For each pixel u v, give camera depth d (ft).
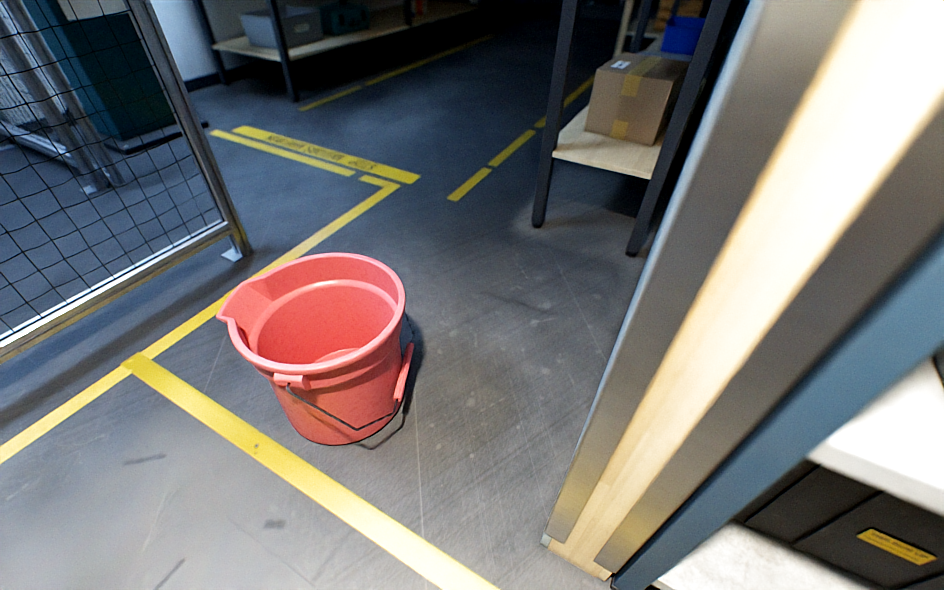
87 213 5.144
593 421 1.521
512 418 3.113
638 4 19.279
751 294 0.967
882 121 0.689
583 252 4.696
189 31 8.329
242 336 2.522
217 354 3.523
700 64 3.326
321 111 7.980
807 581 2.033
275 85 9.165
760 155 0.792
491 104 8.439
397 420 3.086
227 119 7.590
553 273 4.406
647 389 1.295
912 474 1.044
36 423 3.021
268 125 7.403
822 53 0.670
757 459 1.248
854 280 0.836
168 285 4.169
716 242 0.927
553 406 3.196
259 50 8.289
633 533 1.849
